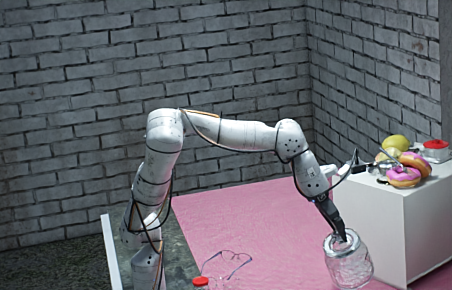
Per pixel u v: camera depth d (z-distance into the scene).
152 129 1.806
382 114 3.990
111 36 4.658
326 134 4.924
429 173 2.297
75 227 4.866
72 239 4.872
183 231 2.866
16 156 4.662
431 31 3.329
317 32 4.796
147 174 1.891
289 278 2.419
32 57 4.556
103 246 4.721
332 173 1.982
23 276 4.401
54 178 4.757
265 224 2.862
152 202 1.970
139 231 2.037
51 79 4.616
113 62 4.697
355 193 2.335
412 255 2.264
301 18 4.972
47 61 4.585
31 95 4.604
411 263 2.267
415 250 2.271
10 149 4.642
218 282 2.435
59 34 4.569
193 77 4.859
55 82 4.627
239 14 4.850
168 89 4.832
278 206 3.028
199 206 3.104
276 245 2.671
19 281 4.342
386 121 3.953
